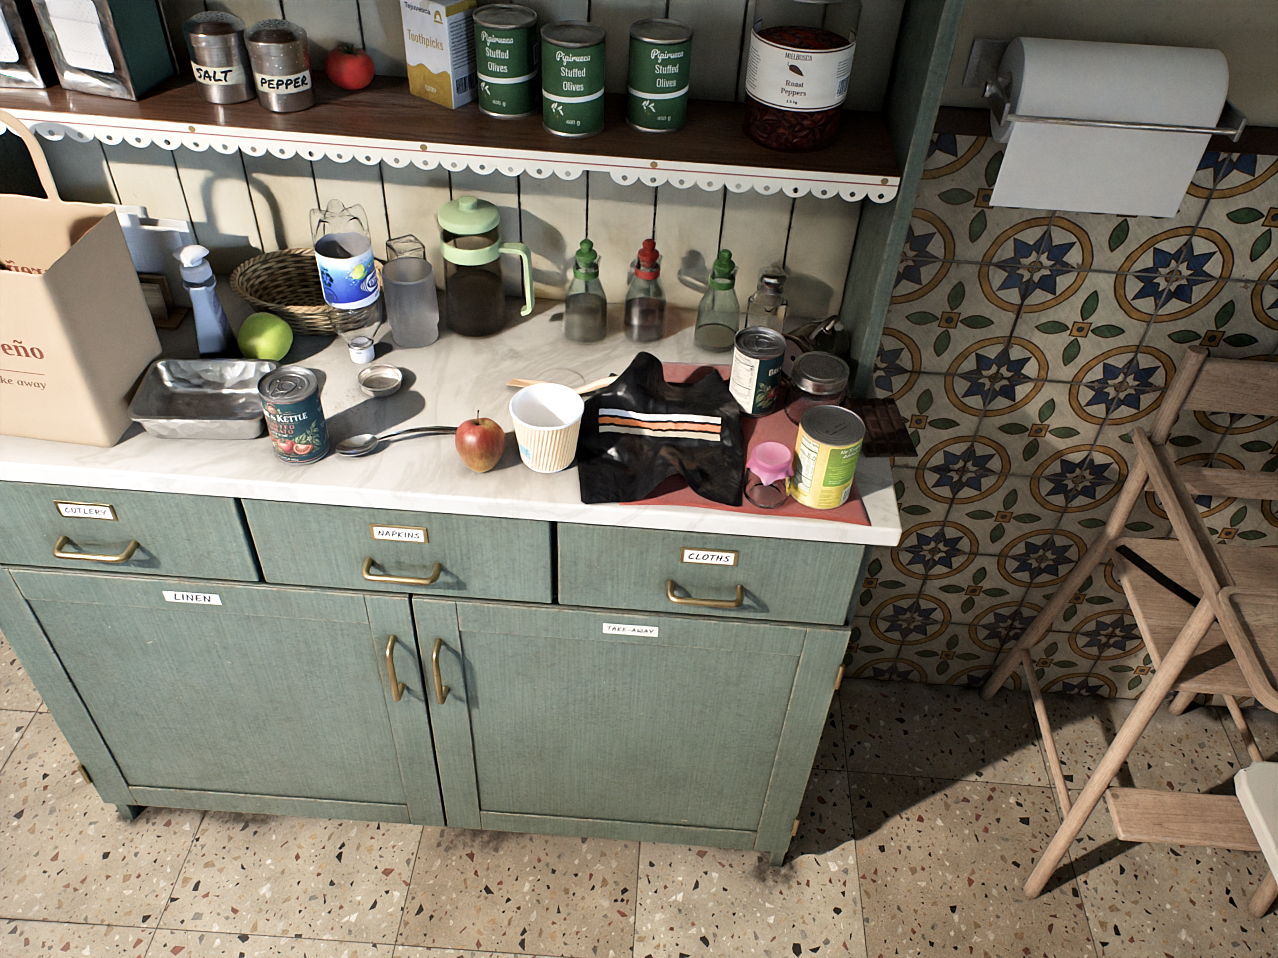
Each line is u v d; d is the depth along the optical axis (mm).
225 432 1254
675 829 1738
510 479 1244
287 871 1798
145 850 1814
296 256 1492
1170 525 1826
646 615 1365
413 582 1289
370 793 1717
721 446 1305
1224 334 1554
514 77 1214
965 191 1419
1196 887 1868
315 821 1870
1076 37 1276
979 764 2033
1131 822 1602
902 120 1208
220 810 1773
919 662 2126
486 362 1418
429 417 1323
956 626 2042
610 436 1281
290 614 1400
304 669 1490
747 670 1437
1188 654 1447
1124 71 1181
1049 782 2012
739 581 1307
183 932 1713
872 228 1338
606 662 1442
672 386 1377
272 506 1259
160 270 1429
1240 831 1601
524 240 1479
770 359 1292
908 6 1225
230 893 1765
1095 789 1641
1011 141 1222
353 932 1726
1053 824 1945
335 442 1277
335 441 1278
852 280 1453
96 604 1413
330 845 1837
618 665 1445
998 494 1797
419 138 1195
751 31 1181
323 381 1367
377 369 1379
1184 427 1676
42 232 1234
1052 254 1478
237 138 1199
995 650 2086
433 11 1192
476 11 1204
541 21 1272
